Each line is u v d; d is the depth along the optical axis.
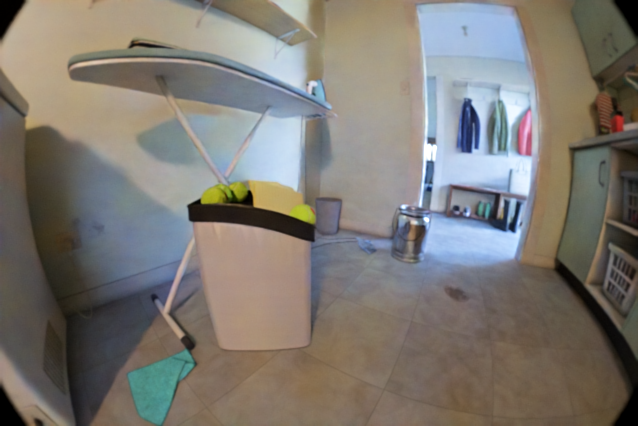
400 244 1.186
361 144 1.606
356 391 0.413
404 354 0.528
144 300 0.655
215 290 0.472
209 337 0.560
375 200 1.630
